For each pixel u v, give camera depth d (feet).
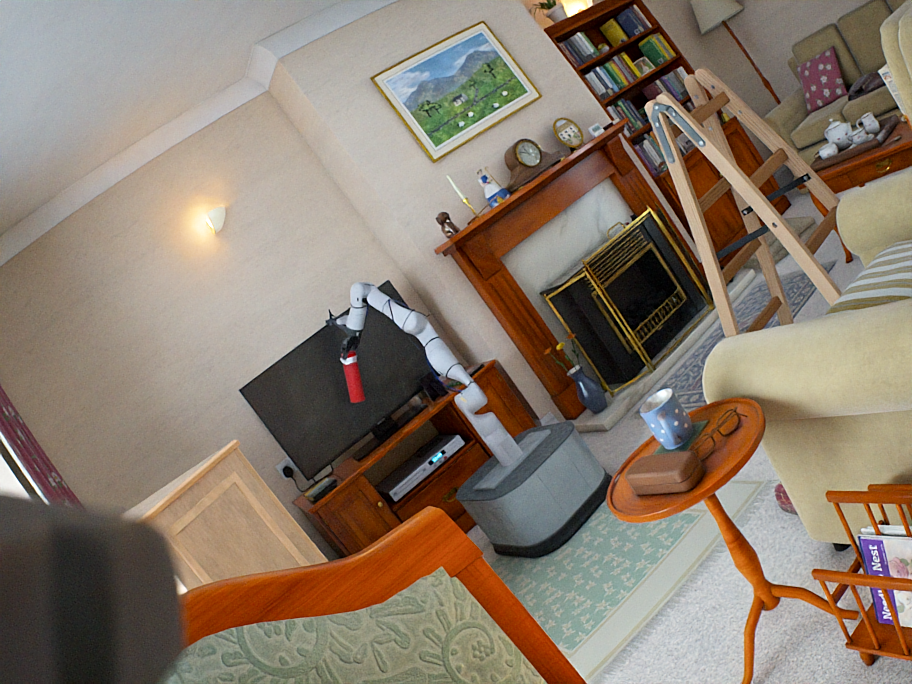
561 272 12.316
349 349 10.463
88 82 8.024
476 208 11.979
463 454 11.809
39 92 7.306
